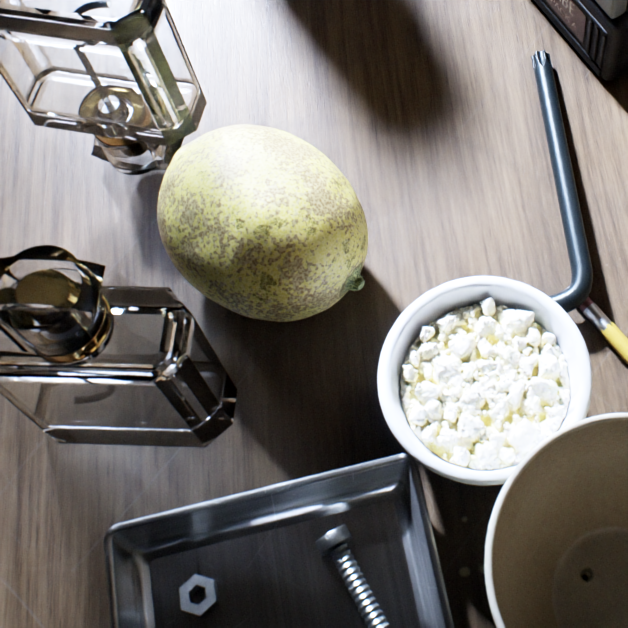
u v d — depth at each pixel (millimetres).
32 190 533
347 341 491
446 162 534
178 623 431
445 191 526
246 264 445
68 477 465
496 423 439
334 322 495
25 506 459
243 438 471
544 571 429
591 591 431
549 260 507
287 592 436
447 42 569
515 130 542
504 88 554
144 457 468
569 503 430
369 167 534
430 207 522
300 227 447
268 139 468
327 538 433
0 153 544
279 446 469
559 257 508
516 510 403
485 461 432
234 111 552
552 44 566
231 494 459
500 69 560
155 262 513
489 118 546
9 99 560
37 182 535
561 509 429
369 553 442
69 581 444
